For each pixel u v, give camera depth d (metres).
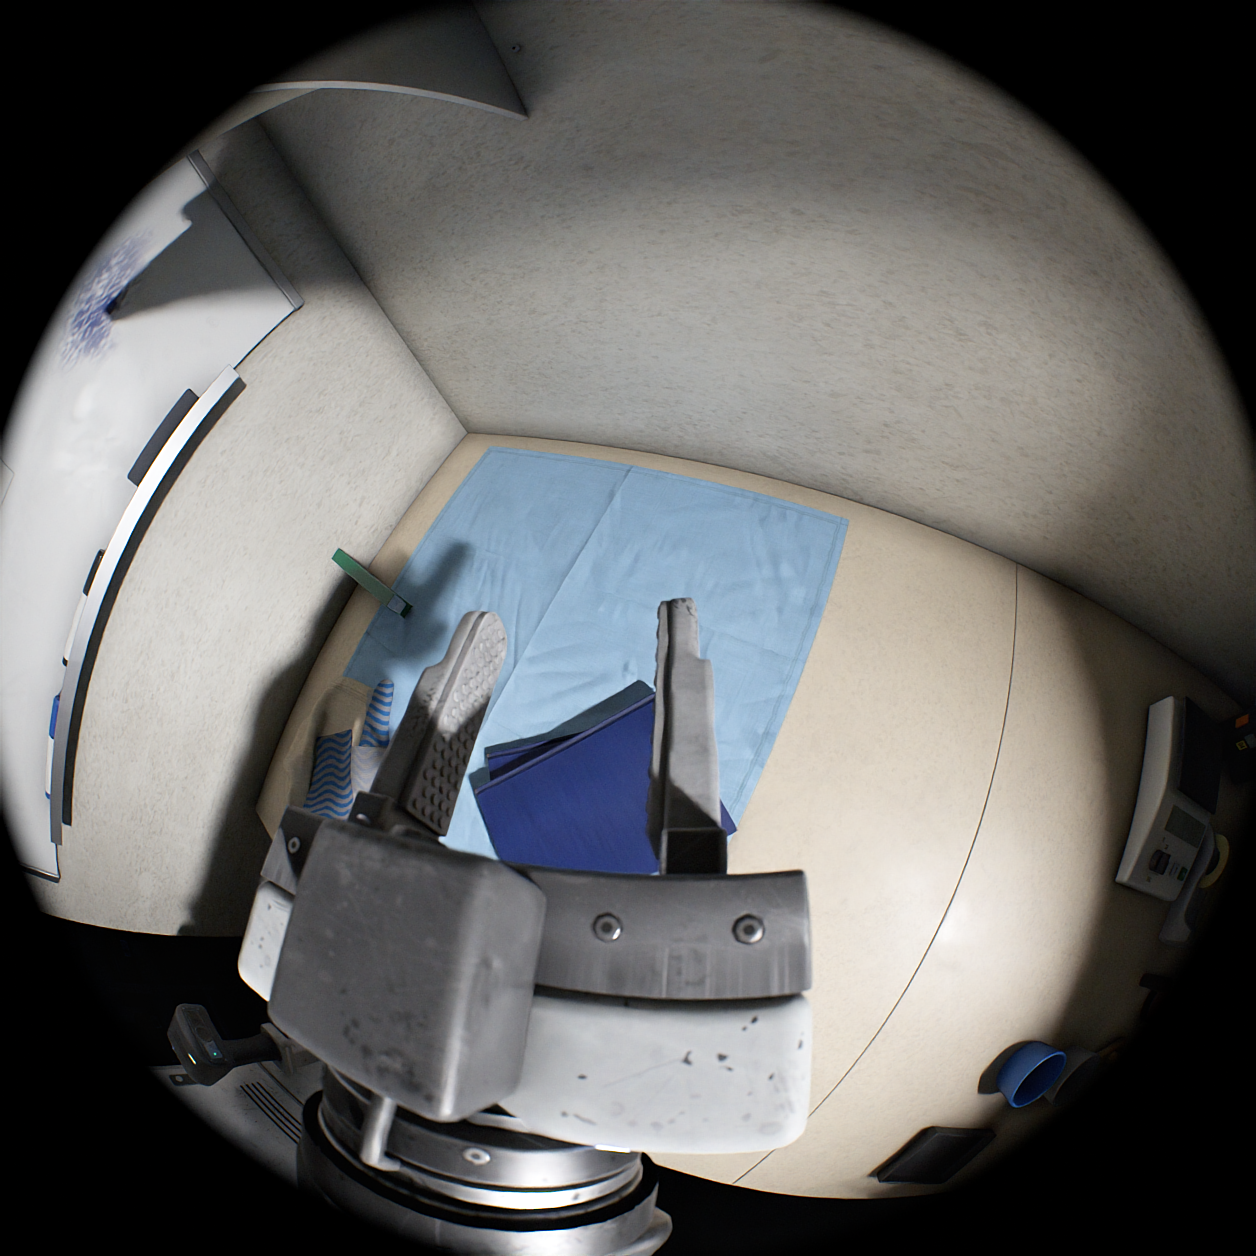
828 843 0.273
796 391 0.311
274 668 0.442
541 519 0.481
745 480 0.433
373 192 0.206
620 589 0.413
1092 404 0.137
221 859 0.364
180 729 0.310
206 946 1.036
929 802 0.260
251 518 0.358
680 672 0.101
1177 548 0.133
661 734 0.090
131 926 0.162
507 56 0.074
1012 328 0.145
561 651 0.401
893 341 0.218
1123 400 0.111
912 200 0.114
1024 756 0.243
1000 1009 0.145
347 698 0.445
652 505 0.448
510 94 0.108
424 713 0.102
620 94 0.110
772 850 0.283
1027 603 0.292
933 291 0.164
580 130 0.144
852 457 0.343
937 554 0.341
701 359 0.328
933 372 0.219
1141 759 0.179
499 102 0.109
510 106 0.117
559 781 0.325
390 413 0.485
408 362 0.470
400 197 0.216
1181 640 0.172
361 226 0.252
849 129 0.089
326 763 0.405
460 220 0.244
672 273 0.254
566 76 0.096
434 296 0.352
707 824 0.072
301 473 0.401
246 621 0.388
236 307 0.214
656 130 0.135
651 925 0.050
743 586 0.381
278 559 0.411
